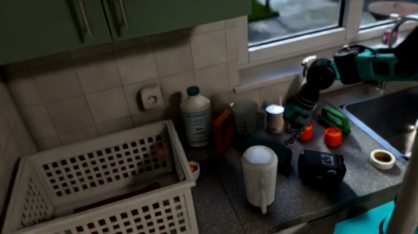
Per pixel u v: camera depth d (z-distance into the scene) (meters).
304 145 1.340
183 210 0.949
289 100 1.616
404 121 1.714
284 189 1.159
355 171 1.195
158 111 1.430
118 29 0.876
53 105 1.279
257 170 1.003
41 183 1.123
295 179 1.193
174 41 1.287
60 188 1.157
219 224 1.065
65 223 0.830
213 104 1.496
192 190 1.199
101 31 0.866
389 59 0.737
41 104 1.263
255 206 1.110
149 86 1.355
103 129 1.397
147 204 0.895
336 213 1.208
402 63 0.551
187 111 1.296
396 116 1.677
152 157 1.207
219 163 1.302
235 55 1.398
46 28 0.824
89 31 0.815
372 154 1.223
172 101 1.424
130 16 0.868
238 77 1.460
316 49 1.687
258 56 1.581
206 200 1.153
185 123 1.338
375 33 1.744
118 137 1.119
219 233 1.038
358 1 1.586
